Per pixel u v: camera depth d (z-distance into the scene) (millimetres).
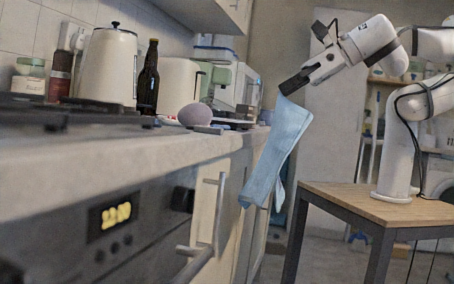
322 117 3156
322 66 862
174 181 595
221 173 737
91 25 1242
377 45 842
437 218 817
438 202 1039
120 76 904
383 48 842
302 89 3753
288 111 912
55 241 310
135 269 486
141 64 1183
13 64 911
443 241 2934
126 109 924
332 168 3152
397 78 3391
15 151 258
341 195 1016
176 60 1156
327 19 3111
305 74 874
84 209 354
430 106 892
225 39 3242
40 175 253
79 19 1167
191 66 1183
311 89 3168
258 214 1686
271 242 3006
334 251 2906
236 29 2033
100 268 394
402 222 777
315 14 3133
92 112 609
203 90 1468
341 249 2968
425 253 2949
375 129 3009
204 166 748
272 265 2508
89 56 903
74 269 343
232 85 1735
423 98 902
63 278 325
